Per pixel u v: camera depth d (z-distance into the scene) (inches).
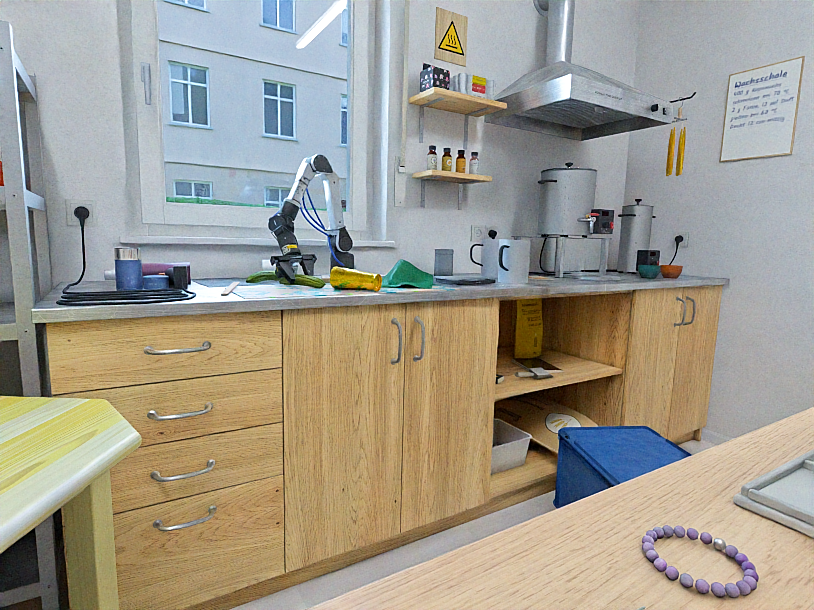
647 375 87.54
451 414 64.15
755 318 94.36
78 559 30.97
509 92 87.73
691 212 103.74
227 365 47.90
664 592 11.06
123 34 64.79
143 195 67.76
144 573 46.38
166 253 66.37
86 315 40.46
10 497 22.01
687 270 105.10
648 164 111.46
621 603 10.68
